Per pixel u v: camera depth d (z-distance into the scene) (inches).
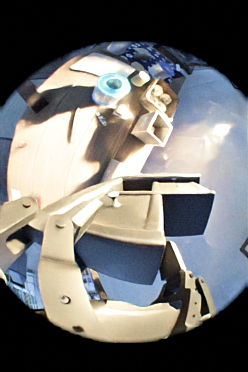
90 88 6.44
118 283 19.82
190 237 10.71
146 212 3.52
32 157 7.46
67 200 3.67
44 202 11.00
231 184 7.42
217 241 7.18
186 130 14.73
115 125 11.33
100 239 2.26
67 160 10.60
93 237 2.34
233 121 5.22
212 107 8.35
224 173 8.45
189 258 9.47
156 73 6.33
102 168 13.72
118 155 13.94
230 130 6.52
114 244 2.14
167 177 8.27
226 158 7.98
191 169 13.63
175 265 1.98
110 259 2.52
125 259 2.26
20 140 5.05
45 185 10.20
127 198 5.23
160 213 3.20
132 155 15.06
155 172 20.47
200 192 4.41
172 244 2.85
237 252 3.70
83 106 7.83
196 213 4.74
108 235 2.24
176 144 16.59
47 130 7.10
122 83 5.47
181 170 15.35
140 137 13.13
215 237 7.69
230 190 7.53
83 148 10.97
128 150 14.29
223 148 8.33
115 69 4.92
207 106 9.48
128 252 2.09
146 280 2.53
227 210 7.48
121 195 5.87
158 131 13.21
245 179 5.17
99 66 3.64
